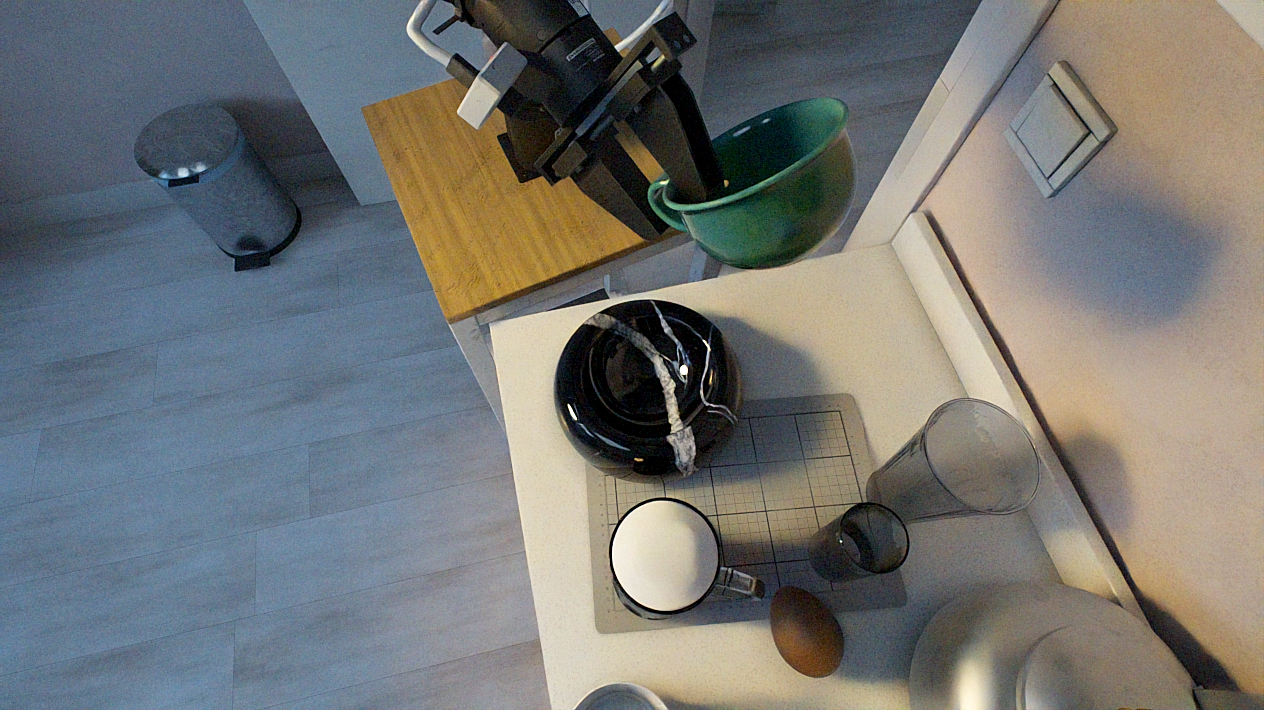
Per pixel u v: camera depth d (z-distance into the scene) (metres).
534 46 0.368
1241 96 0.401
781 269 0.761
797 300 0.742
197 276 1.786
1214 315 0.445
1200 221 0.441
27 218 1.824
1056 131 0.527
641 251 0.810
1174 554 0.514
